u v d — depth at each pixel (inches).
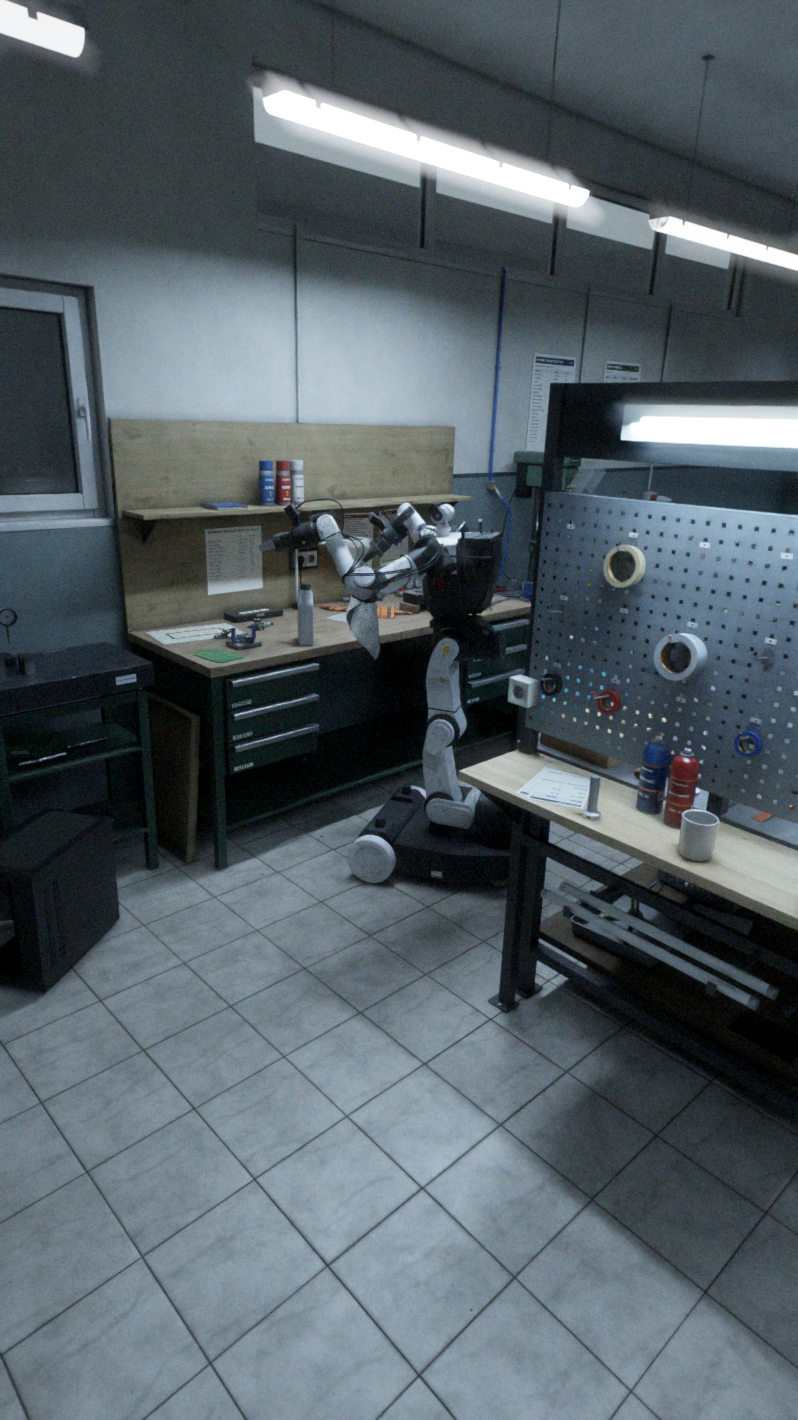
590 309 207.85
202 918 127.18
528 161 132.07
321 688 180.79
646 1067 101.31
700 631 79.68
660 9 140.51
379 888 136.62
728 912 117.21
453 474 190.82
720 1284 76.94
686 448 77.75
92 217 126.69
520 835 102.50
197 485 147.35
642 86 171.82
